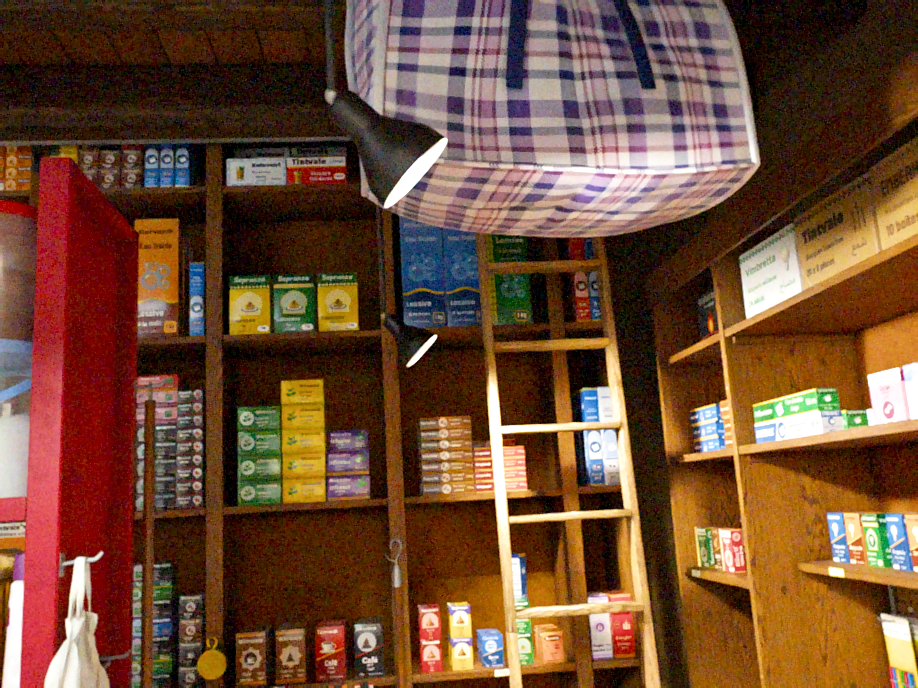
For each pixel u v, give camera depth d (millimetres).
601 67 1218
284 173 2706
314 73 2554
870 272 1547
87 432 1494
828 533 2071
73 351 1440
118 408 1658
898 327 1992
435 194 1224
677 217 1389
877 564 1834
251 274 2932
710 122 1235
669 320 2668
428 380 2915
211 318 2581
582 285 2721
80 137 2523
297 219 2960
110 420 1627
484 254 2521
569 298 2791
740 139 1246
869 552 1864
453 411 2901
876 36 2047
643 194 1240
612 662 2492
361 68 1362
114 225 1621
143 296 2587
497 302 2685
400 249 2727
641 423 2965
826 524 2075
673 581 2867
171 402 2580
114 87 2488
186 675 2413
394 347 2615
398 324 2146
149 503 1633
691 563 2524
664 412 2608
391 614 2752
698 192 1277
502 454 2347
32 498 1261
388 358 2606
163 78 2507
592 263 2534
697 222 3134
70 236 1351
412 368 2918
